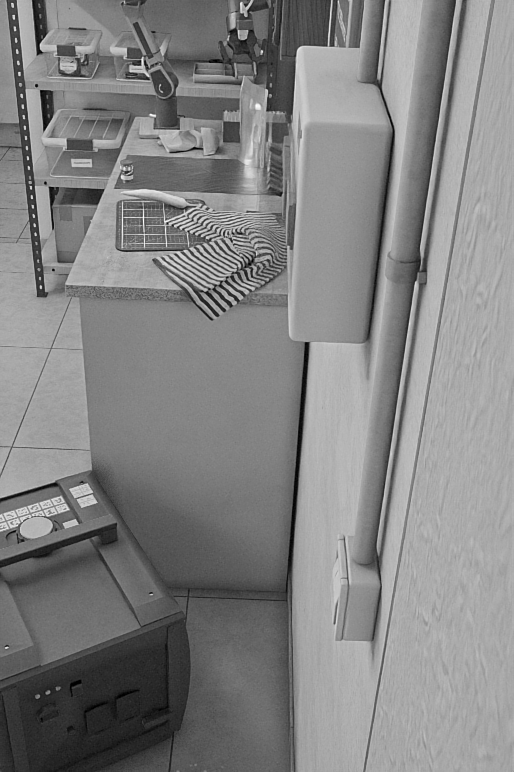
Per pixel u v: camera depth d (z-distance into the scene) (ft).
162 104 8.904
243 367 6.688
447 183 1.972
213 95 10.718
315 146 2.803
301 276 3.042
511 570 0.814
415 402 2.245
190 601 7.789
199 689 7.040
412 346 2.321
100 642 5.776
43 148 12.438
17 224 14.108
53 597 6.075
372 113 2.864
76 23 11.554
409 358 2.358
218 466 7.189
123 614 5.976
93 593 6.119
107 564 6.263
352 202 2.899
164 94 8.813
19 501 6.859
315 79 3.168
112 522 6.388
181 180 8.009
